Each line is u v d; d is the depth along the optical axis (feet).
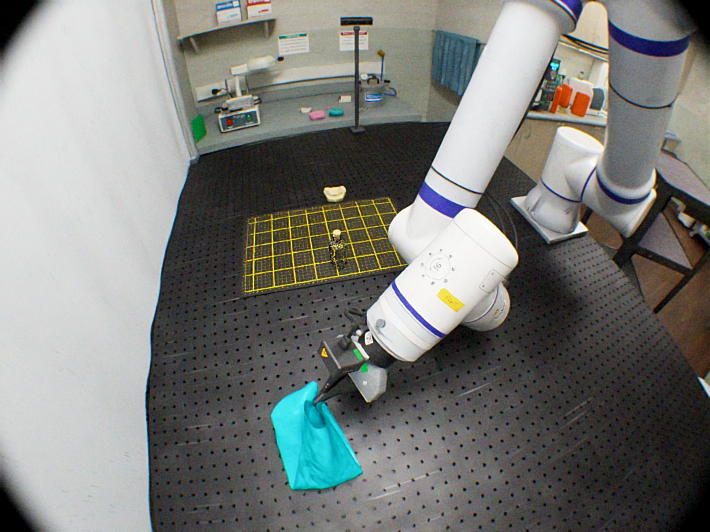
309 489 1.322
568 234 2.609
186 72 4.569
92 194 1.369
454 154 1.385
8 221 0.691
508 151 6.145
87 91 1.248
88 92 1.262
